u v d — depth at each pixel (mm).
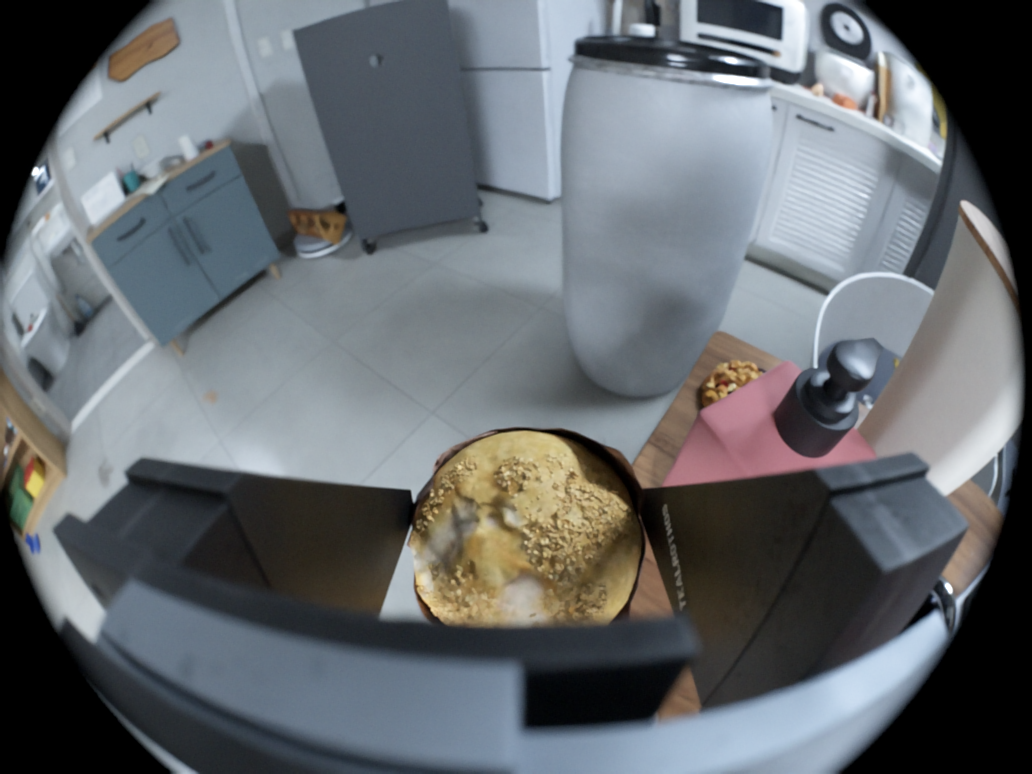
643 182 681
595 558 112
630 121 616
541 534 110
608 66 573
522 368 1353
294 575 59
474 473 127
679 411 326
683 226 721
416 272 1787
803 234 1364
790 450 153
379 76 1264
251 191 1845
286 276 1934
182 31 999
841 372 119
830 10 810
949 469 129
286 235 2150
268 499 55
